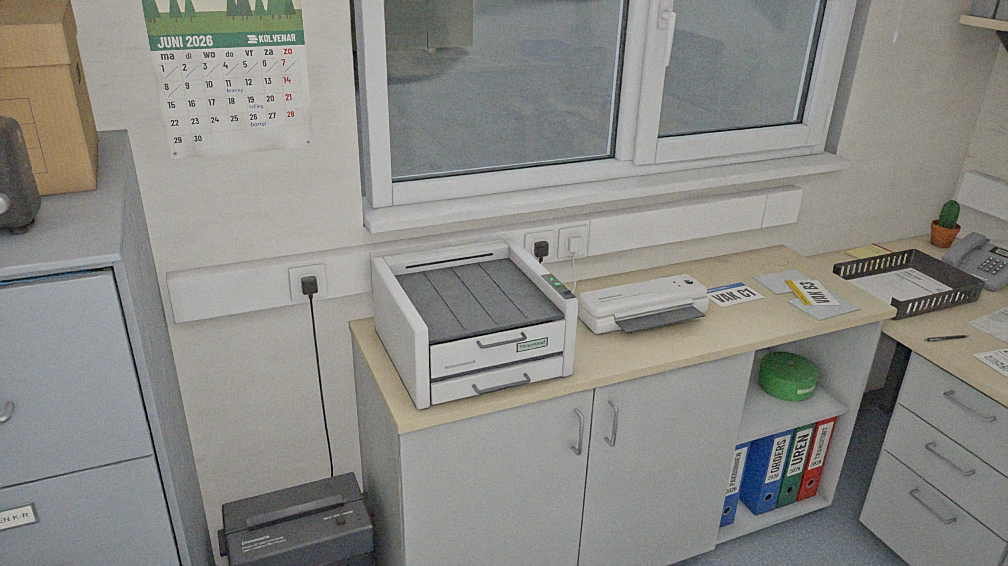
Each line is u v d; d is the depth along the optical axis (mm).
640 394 1825
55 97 1148
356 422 2078
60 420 1087
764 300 2092
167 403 1381
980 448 1941
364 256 1819
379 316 1805
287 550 1779
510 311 1652
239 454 1974
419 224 1830
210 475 1966
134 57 1493
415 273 1804
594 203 2010
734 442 2052
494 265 1855
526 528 1867
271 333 1863
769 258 2341
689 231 2197
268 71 1599
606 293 1947
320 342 1928
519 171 1988
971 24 2221
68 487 1135
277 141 1668
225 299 1727
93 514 1171
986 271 2359
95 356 1068
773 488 2319
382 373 1722
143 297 1257
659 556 2139
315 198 1762
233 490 2014
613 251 2117
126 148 1431
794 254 2373
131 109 1530
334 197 1779
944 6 2287
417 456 1630
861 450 2779
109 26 1454
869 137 2397
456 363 1579
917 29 2283
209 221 1687
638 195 2056
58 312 1022
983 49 2432
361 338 1855
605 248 2101
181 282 1670
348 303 1913
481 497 1759
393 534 1832
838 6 2132
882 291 2274
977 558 1999
